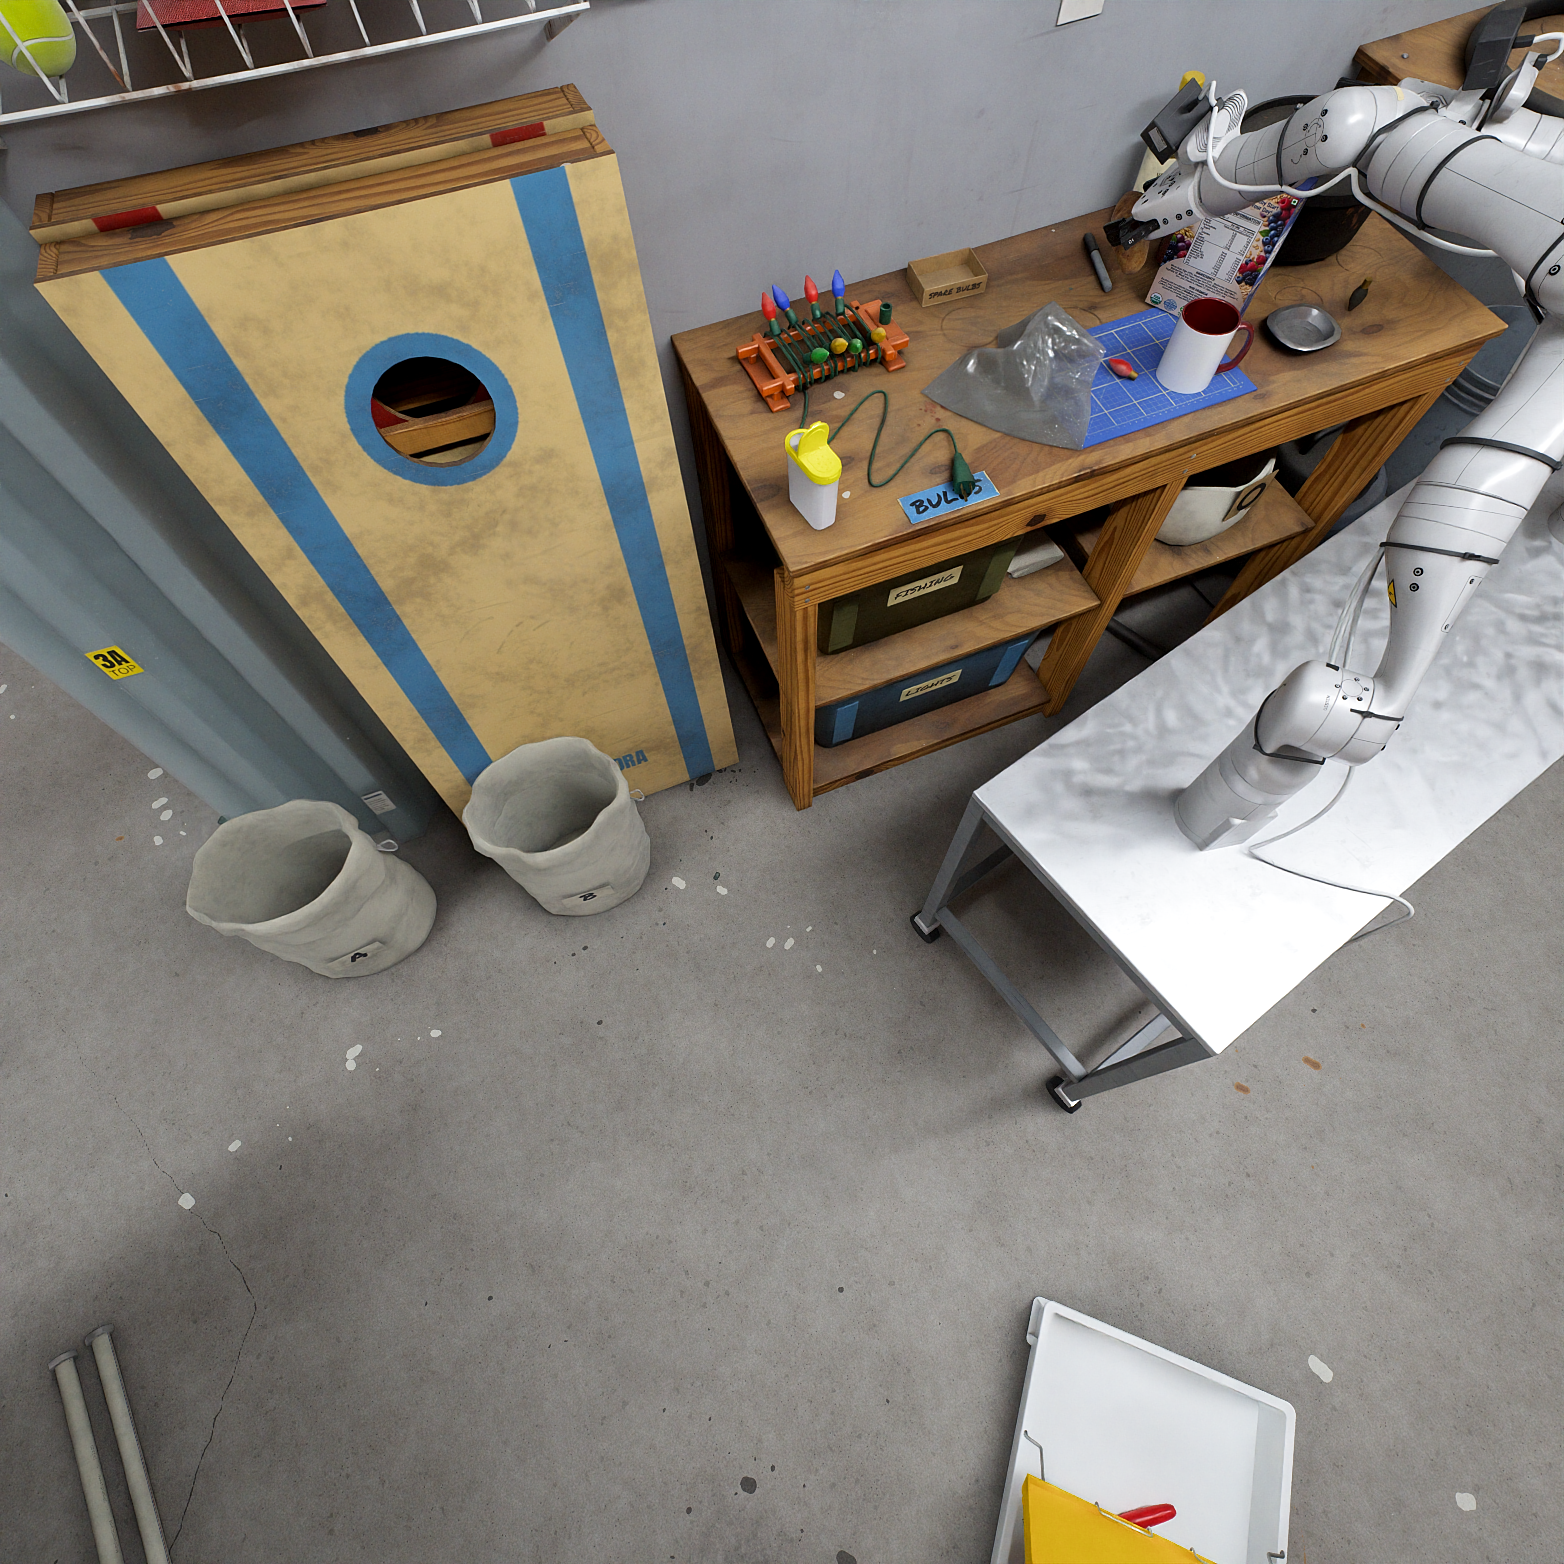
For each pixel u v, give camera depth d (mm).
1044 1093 1682
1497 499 783
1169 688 1257
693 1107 1680
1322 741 886
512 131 996
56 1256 1594
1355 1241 1569
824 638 1554
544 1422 1470
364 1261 1578
